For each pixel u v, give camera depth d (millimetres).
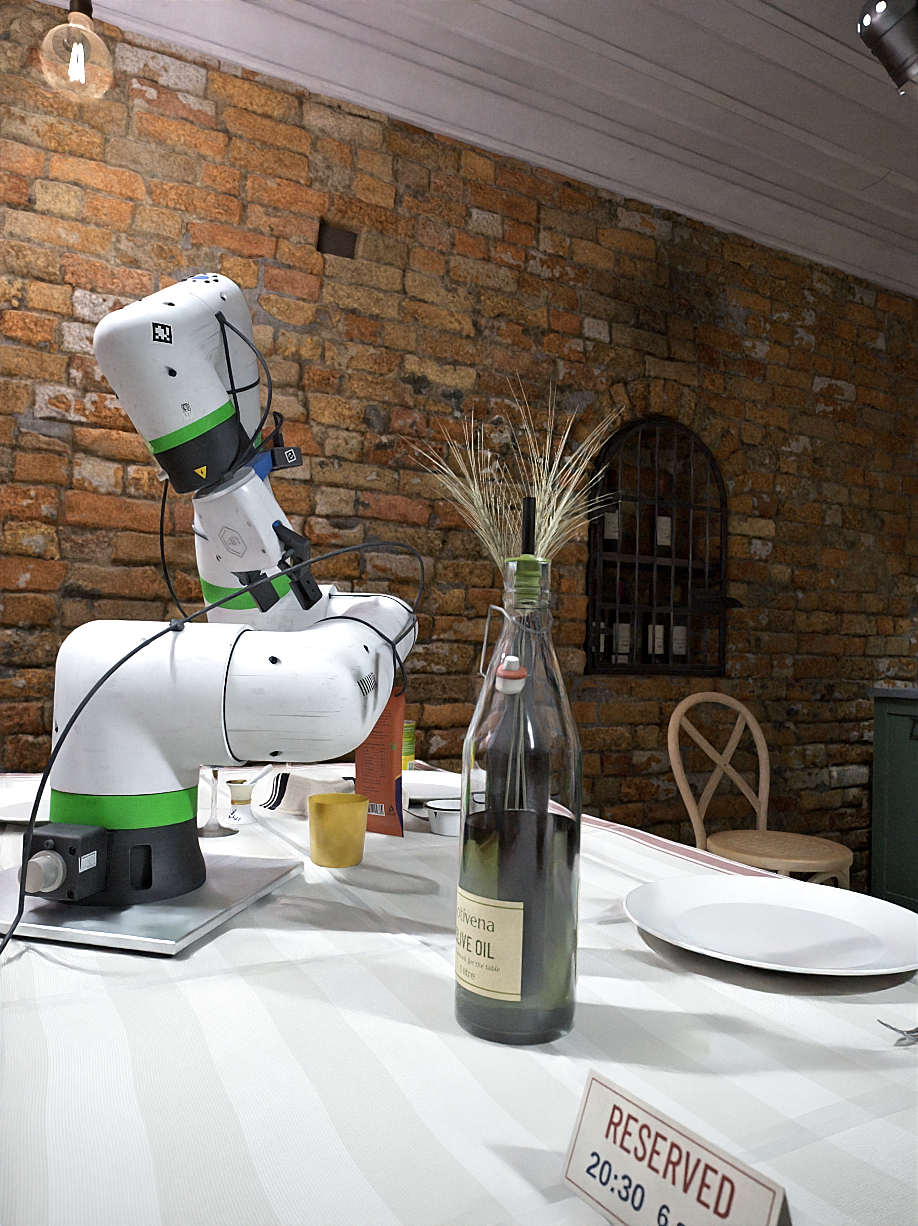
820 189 3027
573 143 2732
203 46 2212
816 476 3282
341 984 633
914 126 2651
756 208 3100
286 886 884
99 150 2113
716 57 2412
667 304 2950
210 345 921
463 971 562
